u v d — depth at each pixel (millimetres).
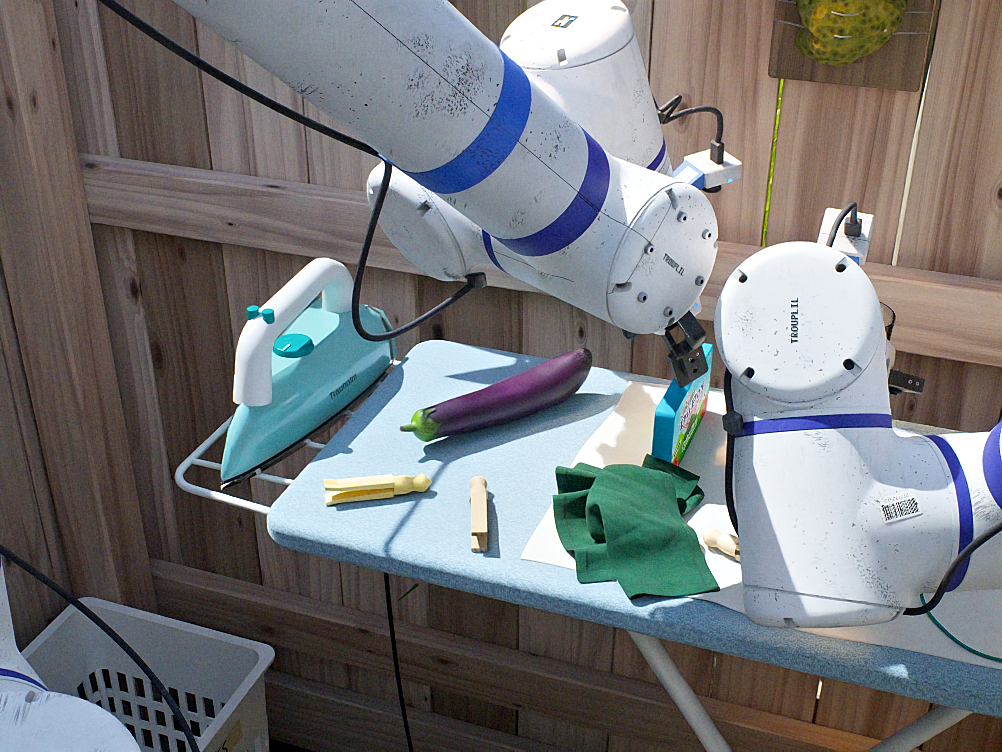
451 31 629
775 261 749
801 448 741
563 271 778
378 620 1842
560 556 1053
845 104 1267
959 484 743
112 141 1616
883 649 954
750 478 764
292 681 1972
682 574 1027
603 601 1008
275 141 1528
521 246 753
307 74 598
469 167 673
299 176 1540
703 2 1269
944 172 1264
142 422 1841
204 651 1808
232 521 1873
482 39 658
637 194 752
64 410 1703
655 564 1036
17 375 1697
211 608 1927
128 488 1830
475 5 1356
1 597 732
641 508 1064
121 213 1618
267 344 1174
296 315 1223
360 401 1308
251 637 1926
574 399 1282
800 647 960
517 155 684
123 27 1528
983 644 957
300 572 1874
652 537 1043
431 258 883
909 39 1198
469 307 1544
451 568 1048
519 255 777
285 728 2015
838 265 745
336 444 1208
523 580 1030
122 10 588
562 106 881
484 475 1161
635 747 1801
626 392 1293
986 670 933
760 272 751
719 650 988
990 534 701
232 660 1795
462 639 1806
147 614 1833
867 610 729
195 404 1786
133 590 1890
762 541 754
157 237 1665
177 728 2089
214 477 1842
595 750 1833
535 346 1537
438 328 1575
